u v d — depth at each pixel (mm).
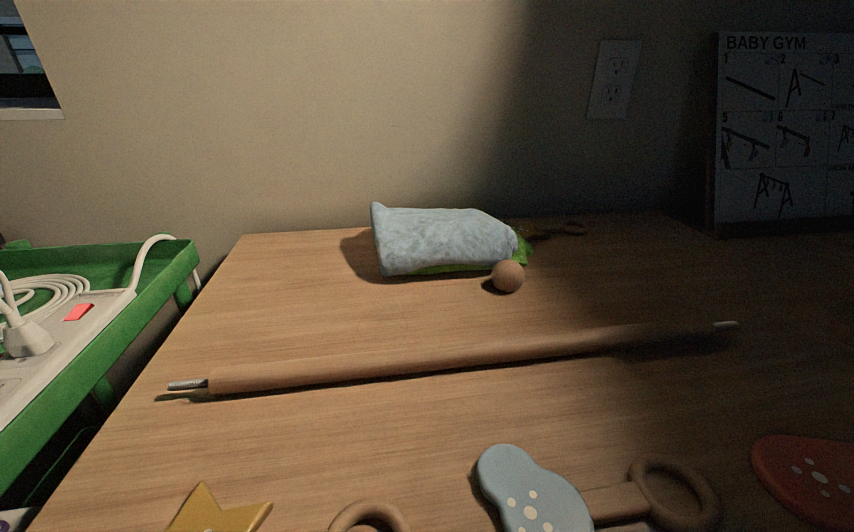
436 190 630
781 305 417
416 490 235
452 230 451
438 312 405
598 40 559
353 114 554
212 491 234
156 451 258
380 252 449
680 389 308
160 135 528
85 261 481
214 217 593
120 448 260
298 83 524
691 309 410
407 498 231
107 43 470
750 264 503
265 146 556
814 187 604
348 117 555
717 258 519
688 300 426
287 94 528
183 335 370
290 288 448
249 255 526
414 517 221
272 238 578
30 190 535
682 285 455
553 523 209
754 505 227
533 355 329
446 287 450
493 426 277
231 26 482
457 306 415
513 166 632
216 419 282
